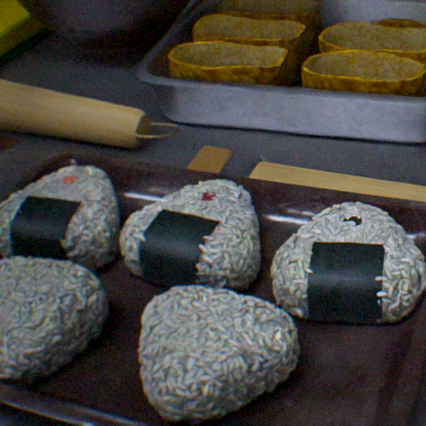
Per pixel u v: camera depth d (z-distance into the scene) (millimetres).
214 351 364
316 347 410
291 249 428
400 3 652
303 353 407
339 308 413
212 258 426
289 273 415
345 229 437
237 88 548
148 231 437
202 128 584
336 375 395
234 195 465
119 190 512
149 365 361
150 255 432
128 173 511
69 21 625
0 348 372
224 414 365
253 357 368
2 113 567
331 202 484
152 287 446
